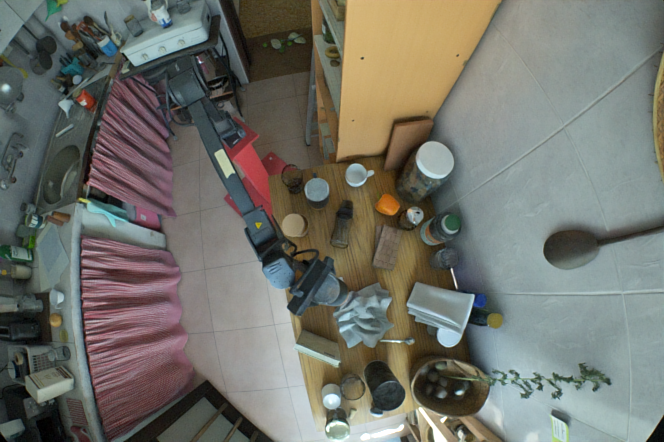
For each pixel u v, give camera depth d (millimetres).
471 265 746
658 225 174
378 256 863
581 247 316
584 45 230
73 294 754
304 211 943
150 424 734
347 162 1003
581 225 324
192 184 1801
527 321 486
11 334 497
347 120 736
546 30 288
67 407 573
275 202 955
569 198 346
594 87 241
